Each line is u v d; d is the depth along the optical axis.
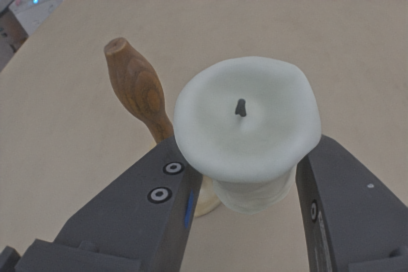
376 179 0.075
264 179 0.070
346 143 0.230
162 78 0.329
